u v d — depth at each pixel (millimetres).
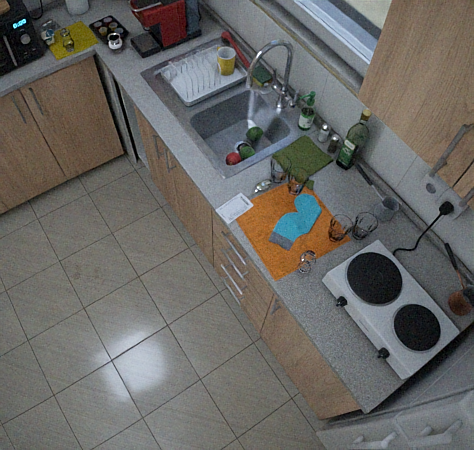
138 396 2084
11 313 2259
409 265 1479
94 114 2302
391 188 1620
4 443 1927
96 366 2146
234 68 1888
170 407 2065
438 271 1471
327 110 1704
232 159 1800
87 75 2080
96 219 2549
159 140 1927
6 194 2365
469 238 1380
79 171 2578
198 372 2147
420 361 1253
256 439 2006
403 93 932
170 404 2071
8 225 2513
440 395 935
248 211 1564
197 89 1847
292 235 1518
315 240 1514
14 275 2364
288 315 1571
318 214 1554
